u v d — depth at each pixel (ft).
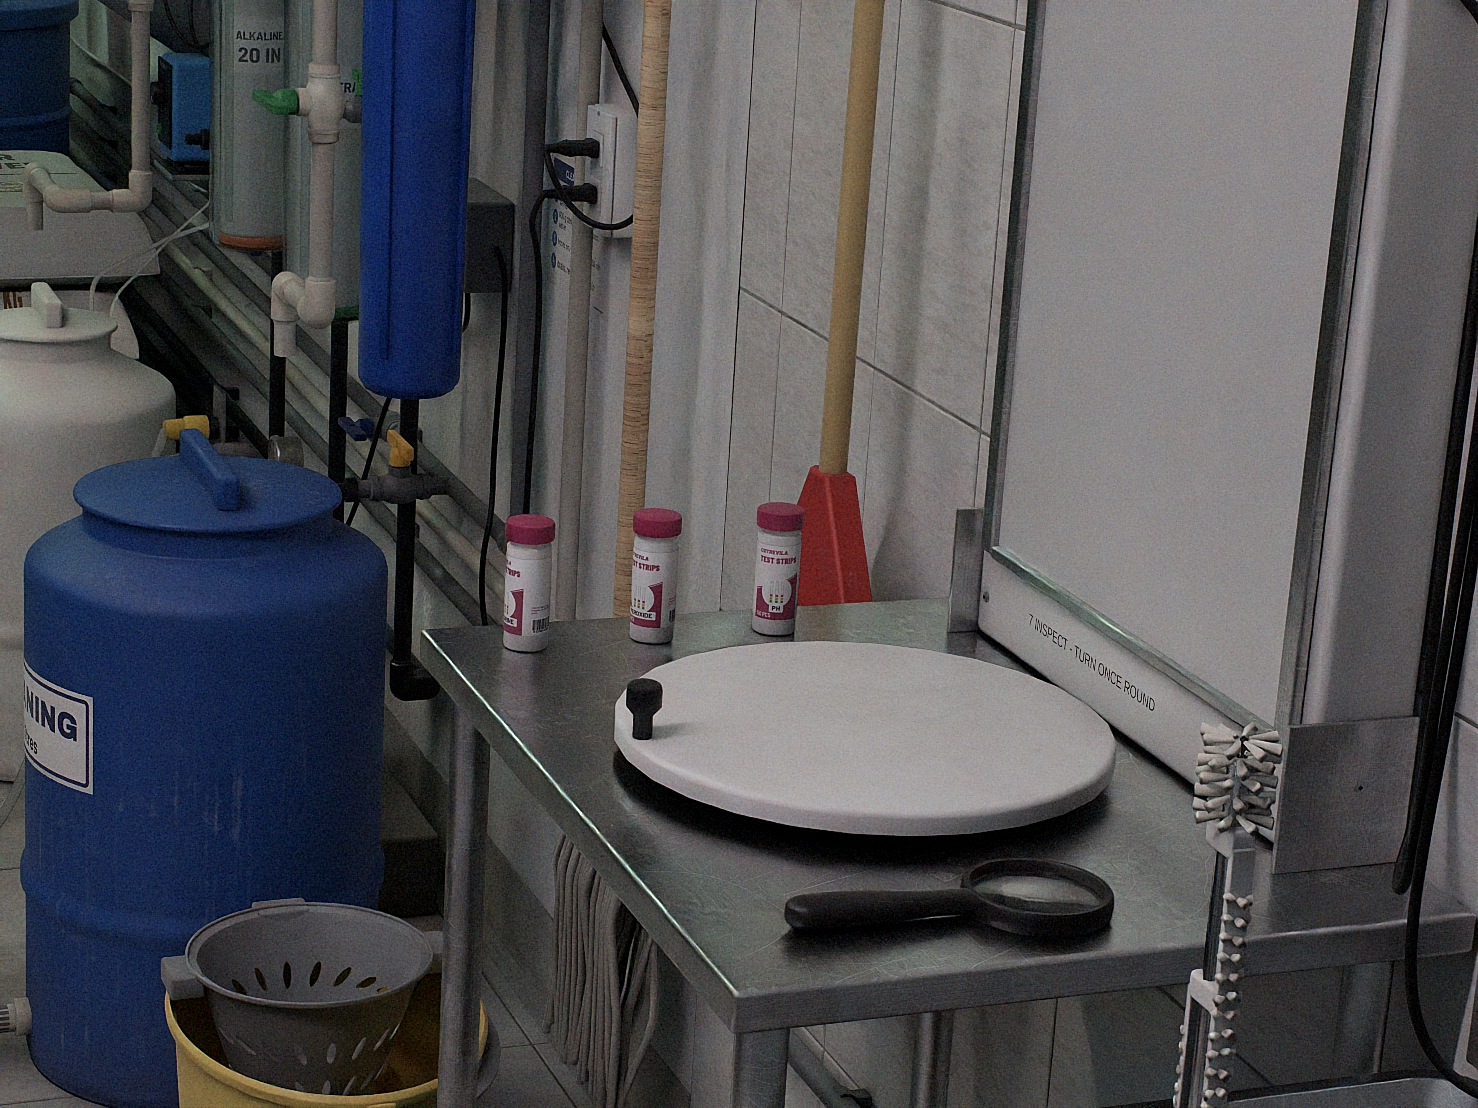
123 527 9.944
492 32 11.245
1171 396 6.271
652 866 5.749
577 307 10.191
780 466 8.883
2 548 12.707
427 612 12.458
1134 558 6.450
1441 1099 5.708
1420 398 5.711
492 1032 9.218
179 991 9.111
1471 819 5.797
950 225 7.752
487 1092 10.594
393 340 10.706
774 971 5.338
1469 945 5.788
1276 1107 5.599
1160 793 6.269
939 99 7.775
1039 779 6.061
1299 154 5.779
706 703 6.366
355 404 13.361
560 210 10.609
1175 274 6.231
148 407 12.830
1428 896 5.836
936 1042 7.651
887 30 8.044
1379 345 5.645
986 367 7.604
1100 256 6.520
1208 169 6.090
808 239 8.606
